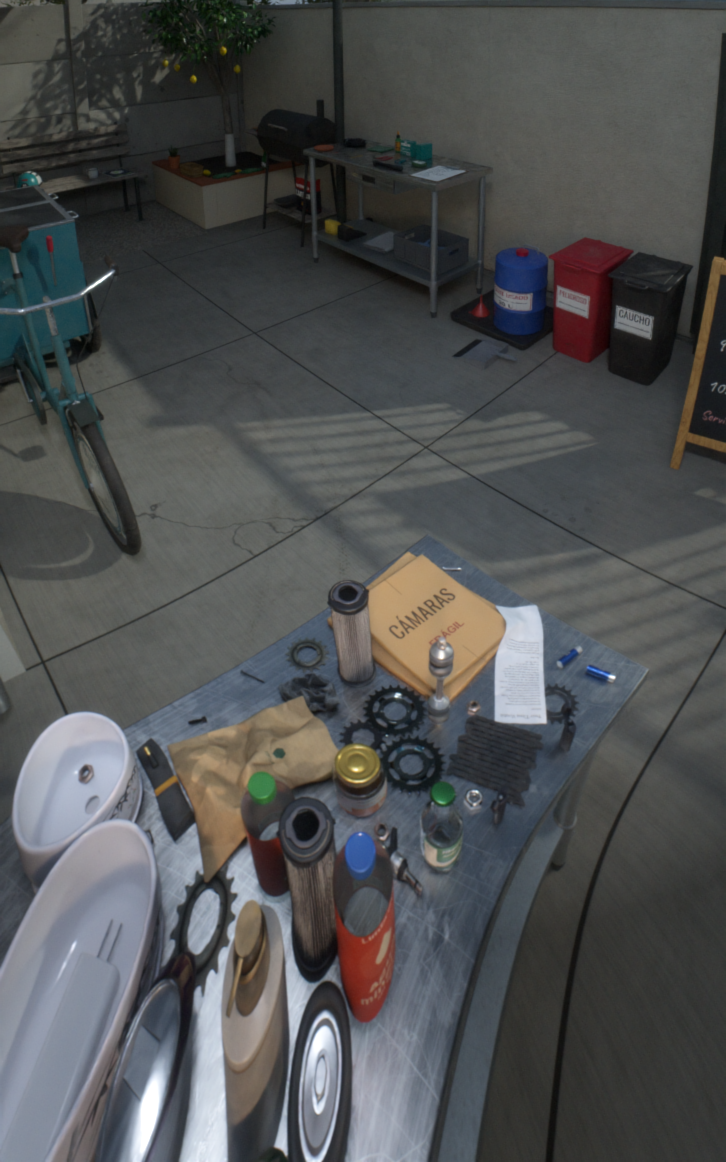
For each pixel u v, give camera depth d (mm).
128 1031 393
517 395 2878
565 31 3688
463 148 4401
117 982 428
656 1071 751
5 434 2380
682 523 1986
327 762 604
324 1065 394
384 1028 422
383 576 994
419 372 3094
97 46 5347
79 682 1277
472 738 672
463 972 443
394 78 4814
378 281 4194
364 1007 410
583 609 1655
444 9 4354
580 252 3202
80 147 5250
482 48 4160
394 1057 413
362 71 5075
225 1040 360
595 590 1728
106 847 470
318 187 4892
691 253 3285
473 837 533
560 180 3853
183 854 507
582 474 2306
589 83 3619
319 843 415
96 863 467
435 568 999
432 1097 403
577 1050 757
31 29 4893
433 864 498
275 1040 377
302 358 3216
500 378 3028
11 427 2437
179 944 453
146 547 1875
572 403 2794
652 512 2061
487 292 3918
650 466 2320
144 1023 387
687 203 3272
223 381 2973
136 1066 375
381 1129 395
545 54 3812
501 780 601
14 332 2552
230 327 3527
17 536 1808
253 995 365
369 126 5104
